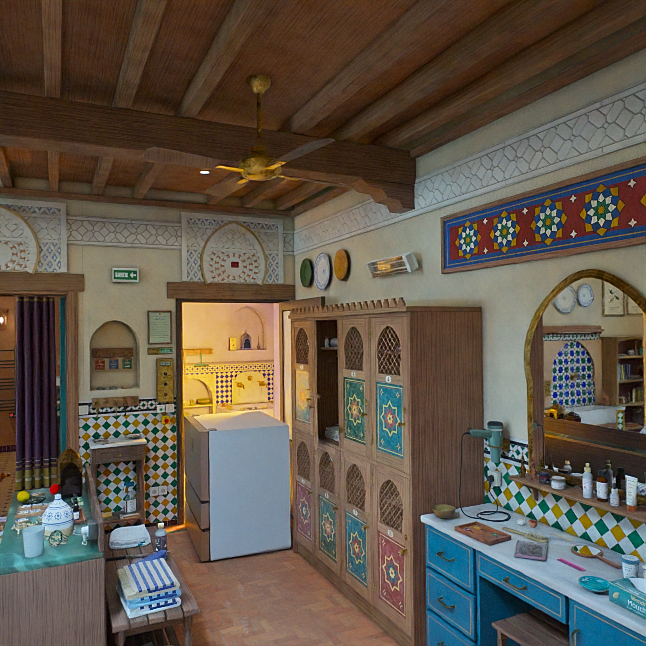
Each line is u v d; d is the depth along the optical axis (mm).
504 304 3097
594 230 2565
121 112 3028
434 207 3642
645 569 2160
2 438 8542
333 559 3920
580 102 2641
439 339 3127
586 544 2575
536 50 2600
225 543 4418
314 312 4117
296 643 3238
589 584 2153
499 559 2468
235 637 3309
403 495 3116
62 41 2544
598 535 2572
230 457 4440
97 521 2648
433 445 3102
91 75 2885
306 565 4307
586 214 2602
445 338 3145
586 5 2312
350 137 3555
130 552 3448
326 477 4214
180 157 2697
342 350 3756
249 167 2862
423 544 3066
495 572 2508
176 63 2767
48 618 2465
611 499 2400
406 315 3070
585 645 2084
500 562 2479
